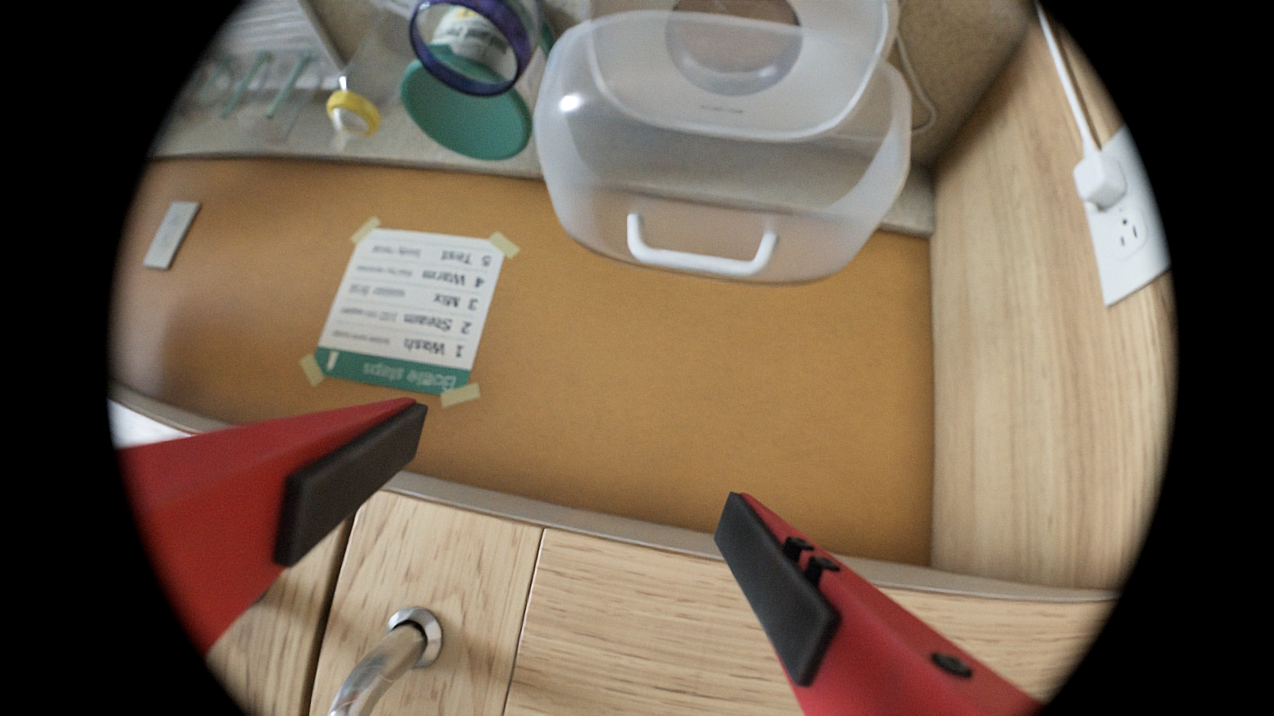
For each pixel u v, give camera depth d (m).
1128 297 0.252
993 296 0.409
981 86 0.443
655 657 0.145
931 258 0.542
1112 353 0.263
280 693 0.140
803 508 0.461
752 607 0.056
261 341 0.537
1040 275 0.347
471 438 0.492
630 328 0.528
